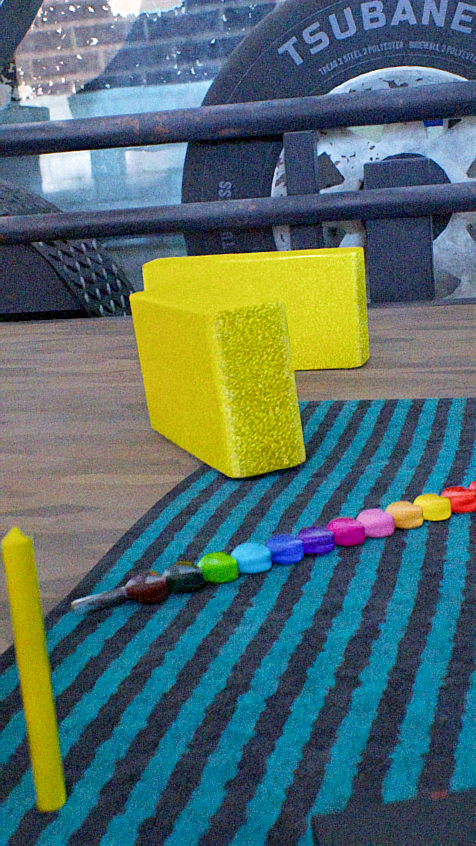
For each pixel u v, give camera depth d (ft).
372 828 0.965
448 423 2.520
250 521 1.983
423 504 1.896
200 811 1.134
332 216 4.598
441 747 1.212
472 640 1.455
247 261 3.248
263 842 1.076
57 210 5.651
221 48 9.754
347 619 1.549
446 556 1.745
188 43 9.831
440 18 4.627
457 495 1.921
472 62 4.672
